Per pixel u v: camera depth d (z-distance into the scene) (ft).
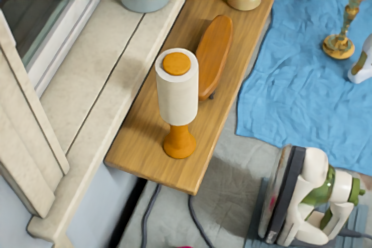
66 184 2.061
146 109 2.749
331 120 3.468
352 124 3.459
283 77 3.639
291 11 3.955
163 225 3.130
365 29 3.862
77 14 2.387
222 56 2.745
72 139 2.163
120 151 2.627
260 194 3.209
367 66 3.437
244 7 3.051
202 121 2.709
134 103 2.769
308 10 3.957
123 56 2.372
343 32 3.587
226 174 3.293
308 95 3.573
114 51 2.387
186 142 2.546
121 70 2.333
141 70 2.336
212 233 3.102
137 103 2.768
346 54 3.700
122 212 3.324
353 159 3.326
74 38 2.407
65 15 2.289
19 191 1.765
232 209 3.176
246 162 3.333
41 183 1.852
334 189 2.469
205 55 2.750
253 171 3.301
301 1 4.002
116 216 3.214
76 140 2.159
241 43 2.961
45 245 2.237
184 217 3.154
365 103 3.529
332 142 3.382
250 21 3.042
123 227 3.474
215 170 3.307
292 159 2.348
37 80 2.225
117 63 2.355
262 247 3.036
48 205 1.976
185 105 2.167
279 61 3.717
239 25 3.028
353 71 3.512
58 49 2.320
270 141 3.398
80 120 2.206
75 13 2.364
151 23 2.467
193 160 2.598
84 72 2.330
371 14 3.926
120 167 2.599
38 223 1.981
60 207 2.013
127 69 2.335
